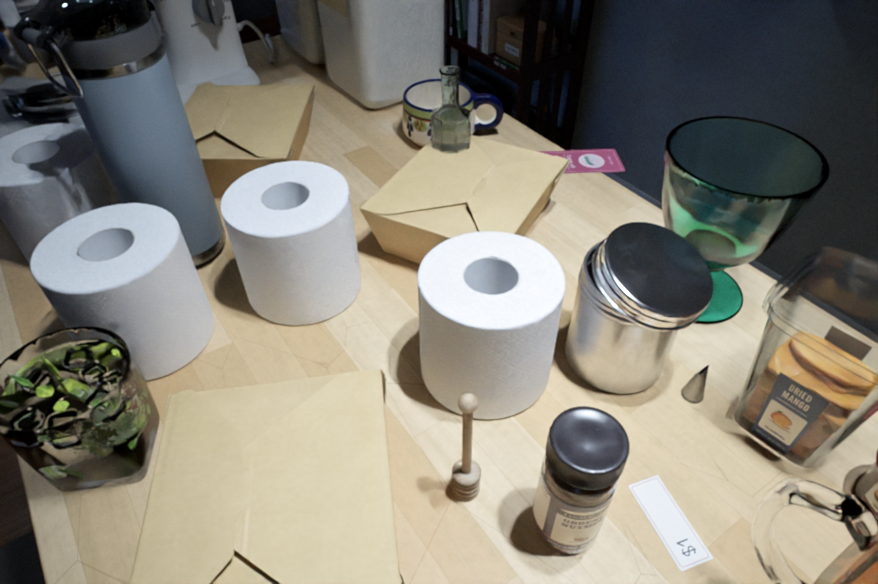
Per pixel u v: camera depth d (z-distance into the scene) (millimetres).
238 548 341
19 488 1434
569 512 360
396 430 471
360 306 568
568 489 354
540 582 389
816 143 1590
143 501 429
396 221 564
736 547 405
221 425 394
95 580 391
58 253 461
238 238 492
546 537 395
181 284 482
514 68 2025
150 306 461
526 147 772
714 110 1795
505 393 454
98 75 457
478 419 478
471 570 395
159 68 485
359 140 785
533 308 417
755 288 584
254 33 3424
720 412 482
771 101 1643
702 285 439
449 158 637
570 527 372
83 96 460
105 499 430
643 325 426
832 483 438
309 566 335
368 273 601
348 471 377
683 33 1776
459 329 412
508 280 463
